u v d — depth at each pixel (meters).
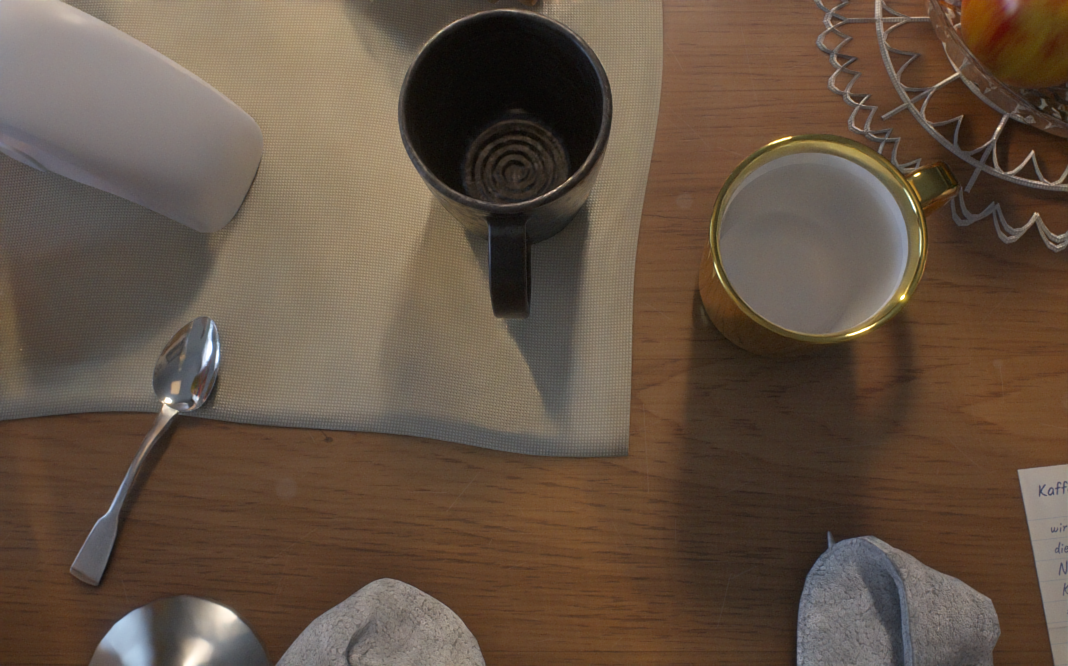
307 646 0.429
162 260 0.497
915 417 0.474
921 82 0.501
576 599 0.465
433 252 0.494
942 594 0.434
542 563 0.468
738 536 0.468
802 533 0.467
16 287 0.497
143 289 0.495
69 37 0.422
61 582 0.474
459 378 0.483
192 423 0.484
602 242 0.492
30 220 0.503
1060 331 0.479
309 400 0.483
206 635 0.457
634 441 0.476
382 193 0.500
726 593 0.464
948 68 0.502
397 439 0.480
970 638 0.436
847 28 0.507
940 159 0.495
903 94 0.499
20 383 0.489
